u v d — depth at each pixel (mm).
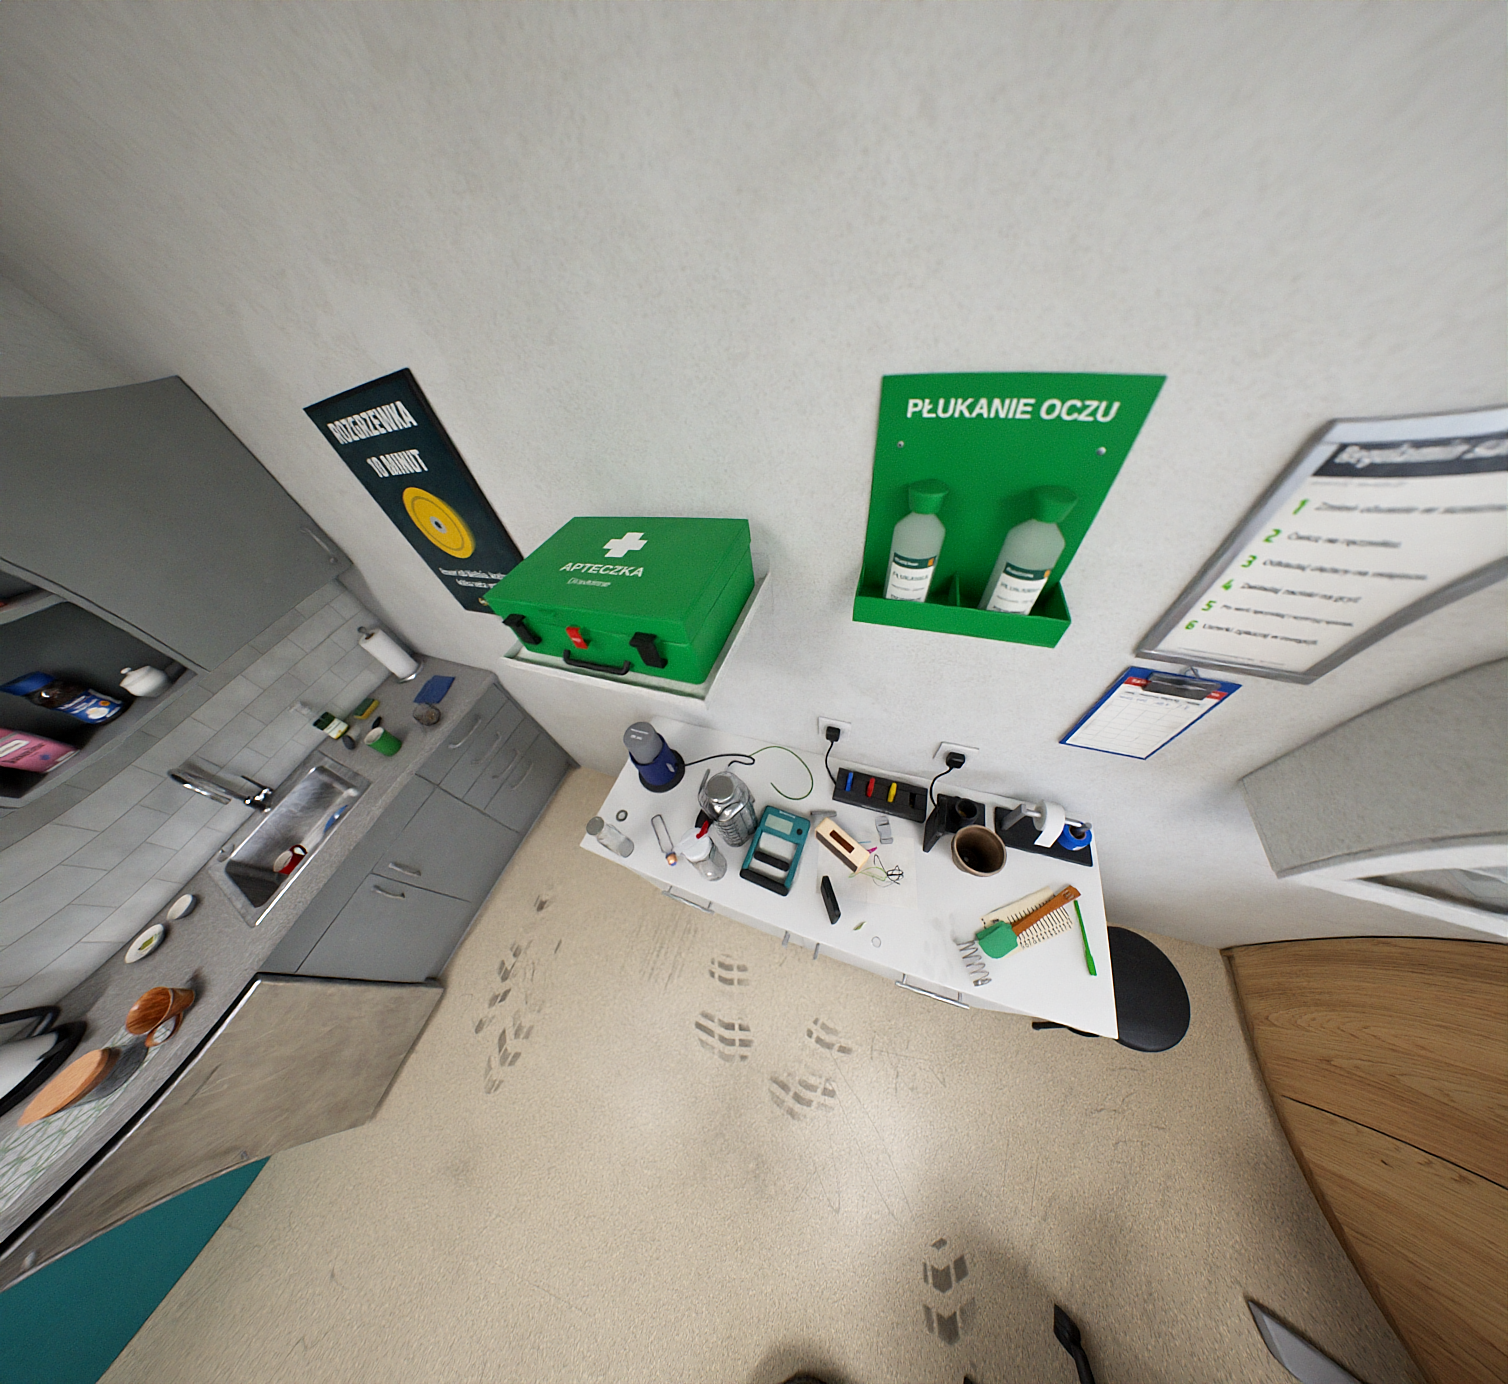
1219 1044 1075
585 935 1669
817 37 234
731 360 441
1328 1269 820
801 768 1100
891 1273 910
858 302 359
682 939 1606
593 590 513
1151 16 197
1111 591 483
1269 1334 771
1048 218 265
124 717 853
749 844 984
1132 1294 825
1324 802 478
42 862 855
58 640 819
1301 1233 846
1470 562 310
